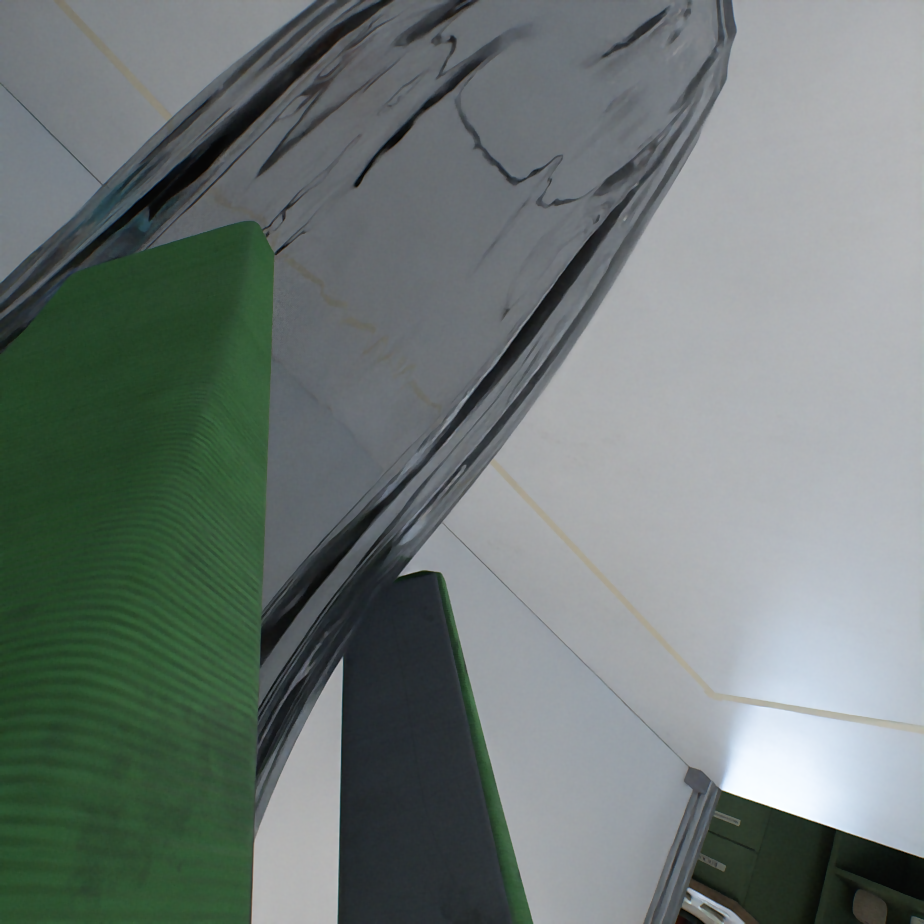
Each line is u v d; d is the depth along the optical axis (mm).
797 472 390
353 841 67
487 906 61
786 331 324
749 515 447
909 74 222
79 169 687
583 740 868
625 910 839
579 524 607
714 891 1544
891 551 391
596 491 545
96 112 587
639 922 846
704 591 559
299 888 637
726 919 1608
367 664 82
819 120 248
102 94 557
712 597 558
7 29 574
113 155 629
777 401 360
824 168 259
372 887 64
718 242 311
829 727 604
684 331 363
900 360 299
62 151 682
